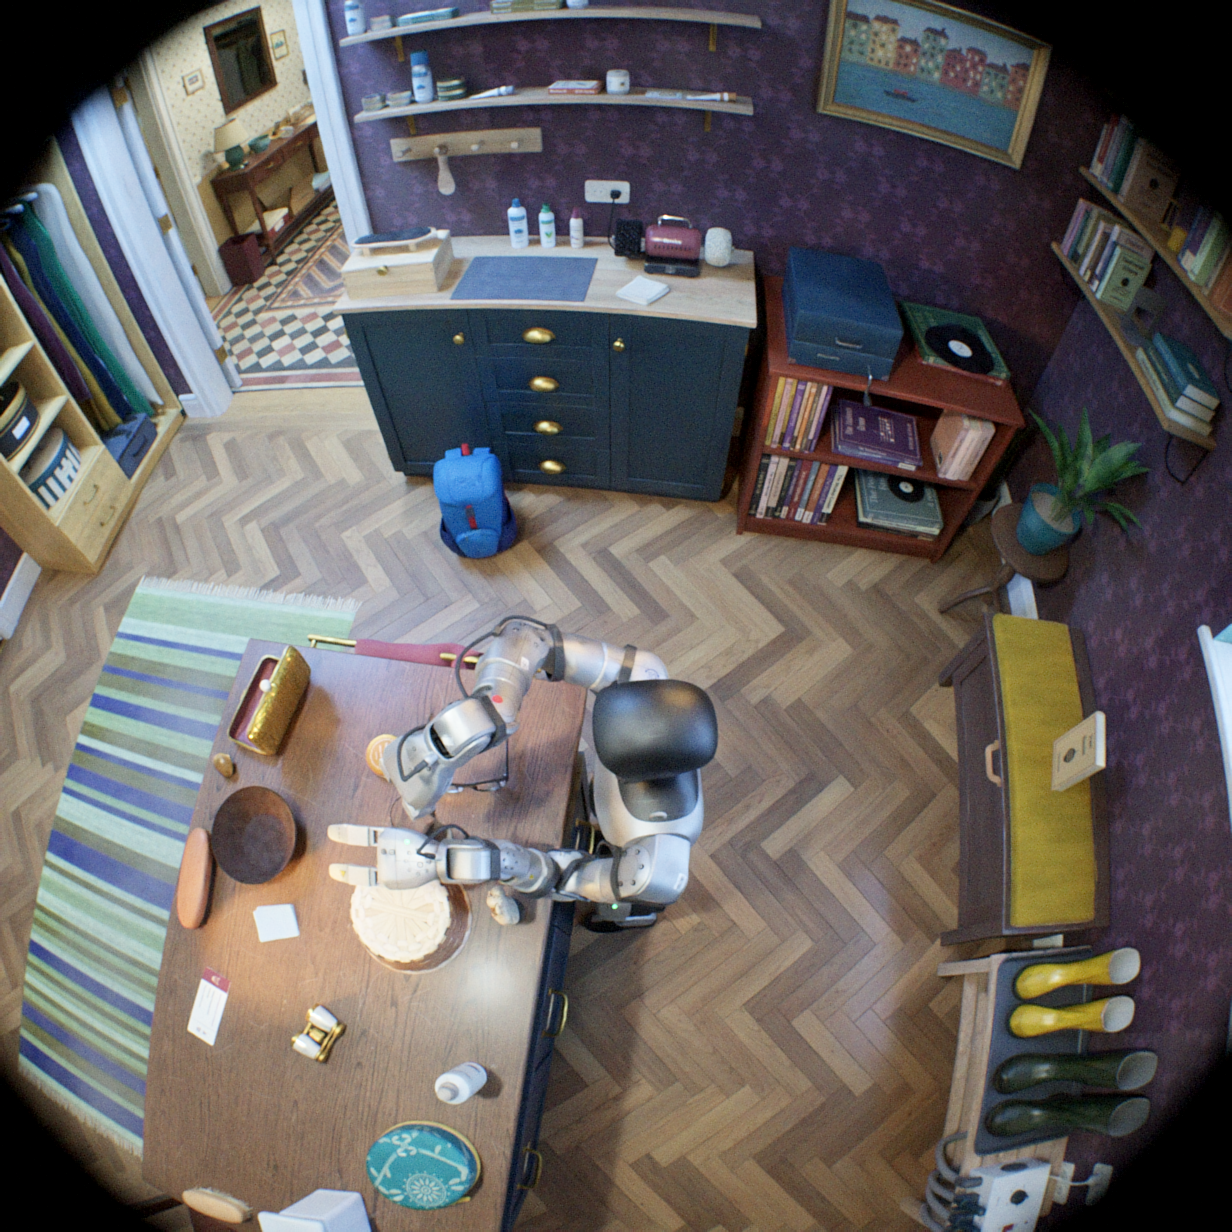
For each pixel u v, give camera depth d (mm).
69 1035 1479
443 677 1196
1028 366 2035
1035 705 1604
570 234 1962
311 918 983
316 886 1011
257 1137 776
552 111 1541
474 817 1075
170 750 2045
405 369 2042
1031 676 1647
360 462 2662
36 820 1879
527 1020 915
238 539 2489
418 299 1782
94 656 2234
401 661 1212
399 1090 848
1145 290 1160
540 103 1408
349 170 1713
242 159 2909
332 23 1201
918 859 1869
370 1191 748
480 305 1764
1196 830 1083
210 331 2618
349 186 1782
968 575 2367
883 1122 1466
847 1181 1376
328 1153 778
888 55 1166
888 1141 1431
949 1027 1597
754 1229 1317
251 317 3323
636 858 831
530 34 1292
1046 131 1201
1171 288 1163
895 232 1726
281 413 2848
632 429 2184
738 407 2568
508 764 1085
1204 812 1068
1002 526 1854
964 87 1177
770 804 1975
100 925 1710
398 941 908
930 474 2008
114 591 2388
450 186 1764
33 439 1864
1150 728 1363
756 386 2162
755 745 2067
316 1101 825
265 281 3538
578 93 1391
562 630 2267
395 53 1335
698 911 1826
